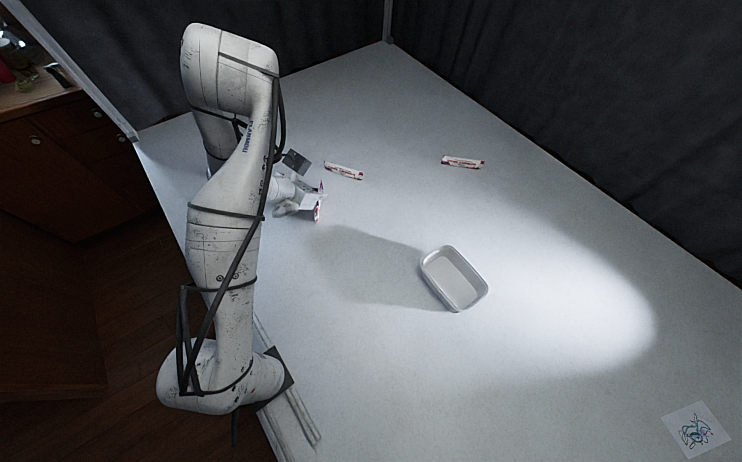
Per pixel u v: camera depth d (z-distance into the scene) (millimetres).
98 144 1380
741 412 663
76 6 784
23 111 1127
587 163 1001
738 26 605
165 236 1841
